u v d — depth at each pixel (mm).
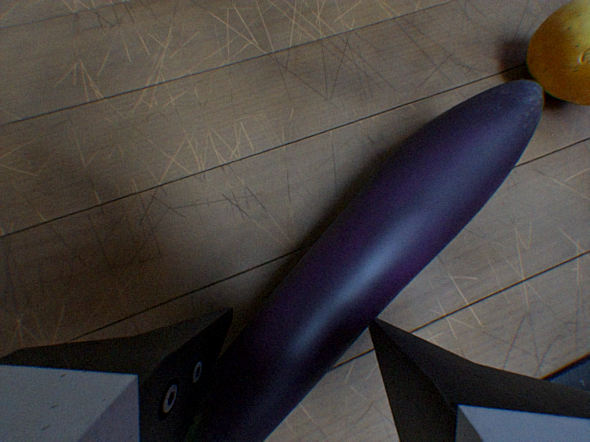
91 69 143
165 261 126
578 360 131
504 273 137
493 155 98
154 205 131
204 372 81
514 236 141
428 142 105
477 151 98
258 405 81
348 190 140
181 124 140
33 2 148
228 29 154
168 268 126
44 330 117
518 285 136
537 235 142
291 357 84
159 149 137
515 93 99
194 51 150
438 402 50
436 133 105
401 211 96
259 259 129
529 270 138
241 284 127
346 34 159
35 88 139
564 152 153
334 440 117
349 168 142
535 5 173
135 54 147
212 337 87
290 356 84
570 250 142
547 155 152
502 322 132
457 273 135
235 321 123
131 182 133
